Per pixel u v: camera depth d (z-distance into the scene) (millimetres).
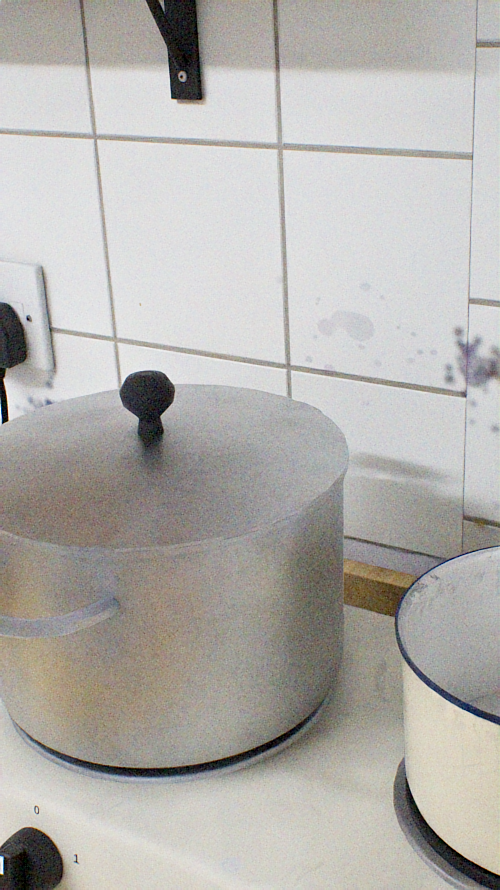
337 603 633
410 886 530
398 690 665
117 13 790
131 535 544
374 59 708
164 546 537
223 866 548
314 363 812
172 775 603
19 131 872
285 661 596
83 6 802
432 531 813
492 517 784
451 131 700
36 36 832
